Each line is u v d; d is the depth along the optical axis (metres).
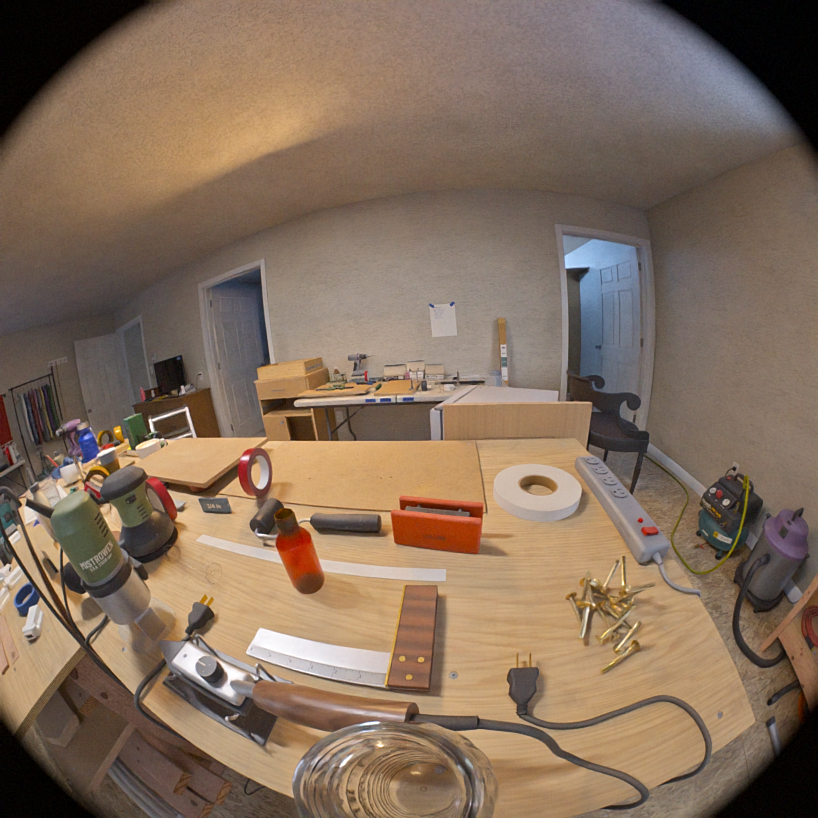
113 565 0.178
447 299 2.276
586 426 0.700
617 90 0.386
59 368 2.040
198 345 2.831
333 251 2.269
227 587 0.311
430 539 0.378
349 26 0.270
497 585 0.308
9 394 1.148
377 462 0.660
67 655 0.121
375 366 2.584
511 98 0.708
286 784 0.089
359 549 0.396
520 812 0.058
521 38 0.281
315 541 0.415
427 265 2.200
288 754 0.119
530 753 0.111
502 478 0.511
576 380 1.721
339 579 0.340
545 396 1.140
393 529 0.392
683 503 1.402
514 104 0.753
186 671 0.139
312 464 0.673
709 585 0.750
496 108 0.815
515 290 2.145
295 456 0.726
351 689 0.194
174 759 0.197
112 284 1.967
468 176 1.666
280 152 1.104
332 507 0.500
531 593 0.286
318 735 0.143
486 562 0.349
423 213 2.035
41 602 0.169
